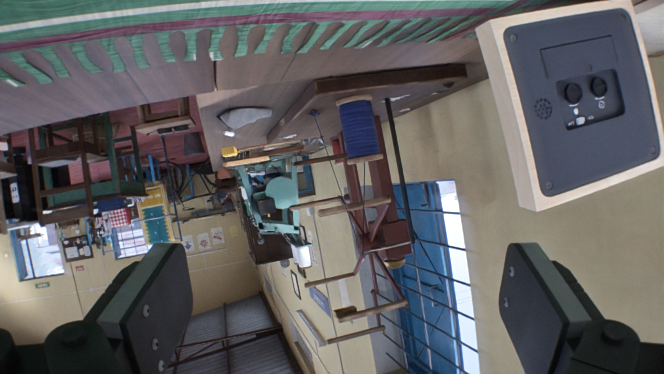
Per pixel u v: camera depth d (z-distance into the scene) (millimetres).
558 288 91
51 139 3152
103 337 77
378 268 2493
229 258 11877
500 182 1066
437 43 359
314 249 3612
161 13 200
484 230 1175
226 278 11847
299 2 224
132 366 86
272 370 6761
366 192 2486
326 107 854
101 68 257
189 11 206
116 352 80
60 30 184
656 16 292
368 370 2644
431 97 1171
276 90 744
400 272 2456
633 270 680
